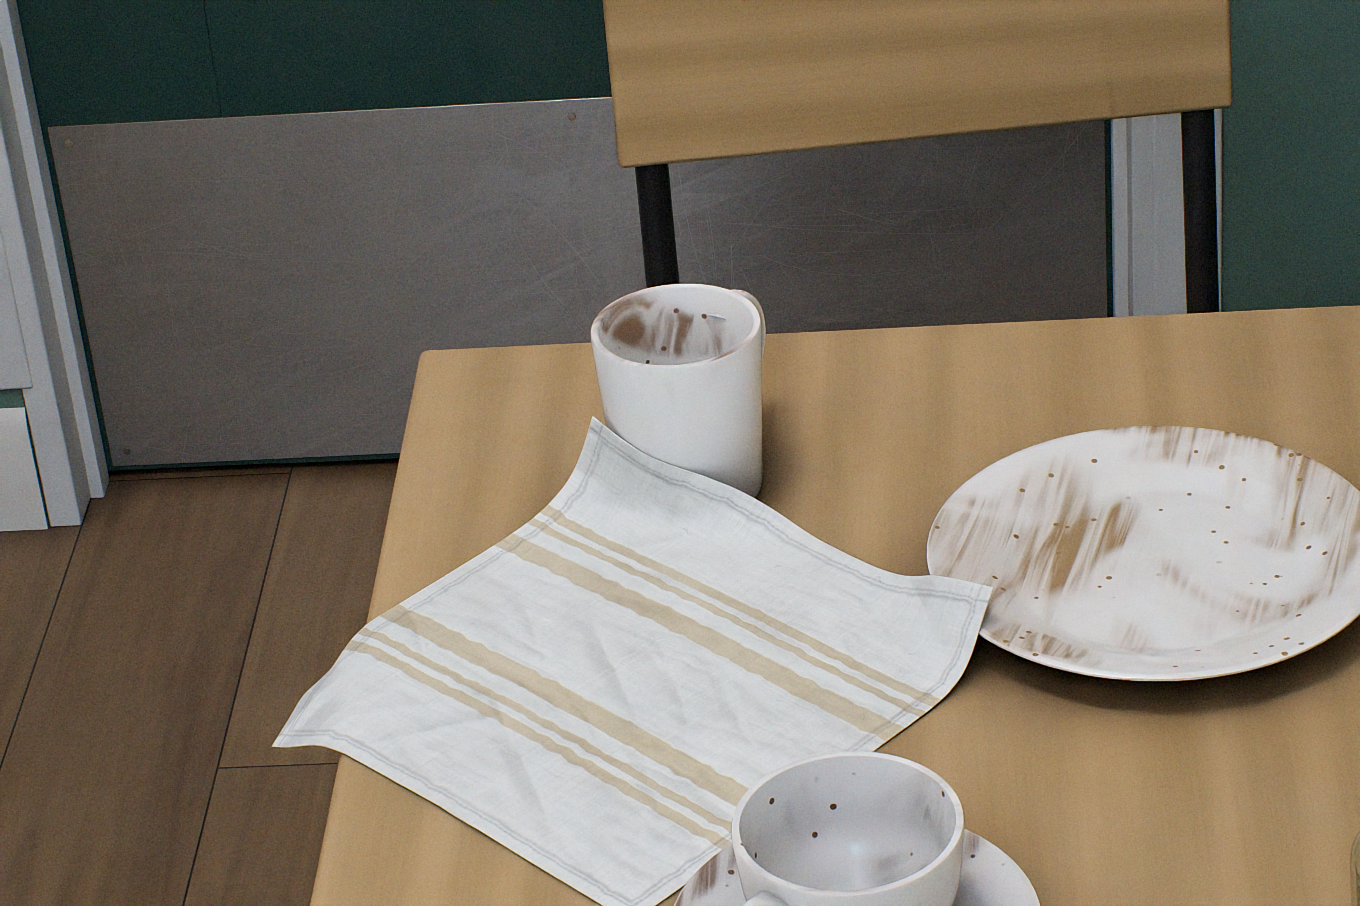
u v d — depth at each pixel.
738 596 1.621
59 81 2.968
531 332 3.080
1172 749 1.498
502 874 1.460
